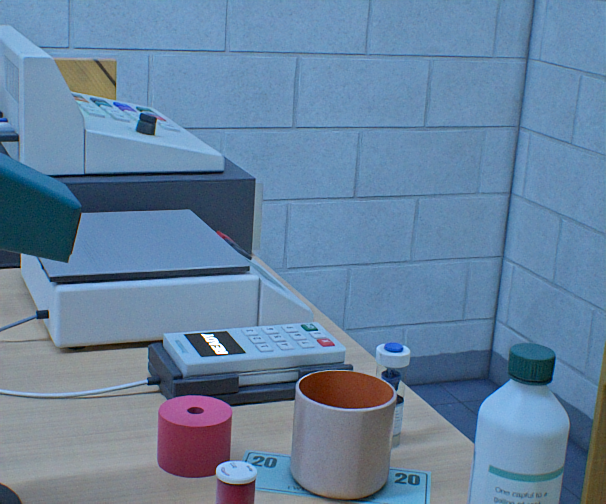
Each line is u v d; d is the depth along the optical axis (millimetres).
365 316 3281
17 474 863
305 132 3033
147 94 2836
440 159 3219
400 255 3264
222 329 1076
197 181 1410
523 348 724
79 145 1365
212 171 1443
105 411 983
